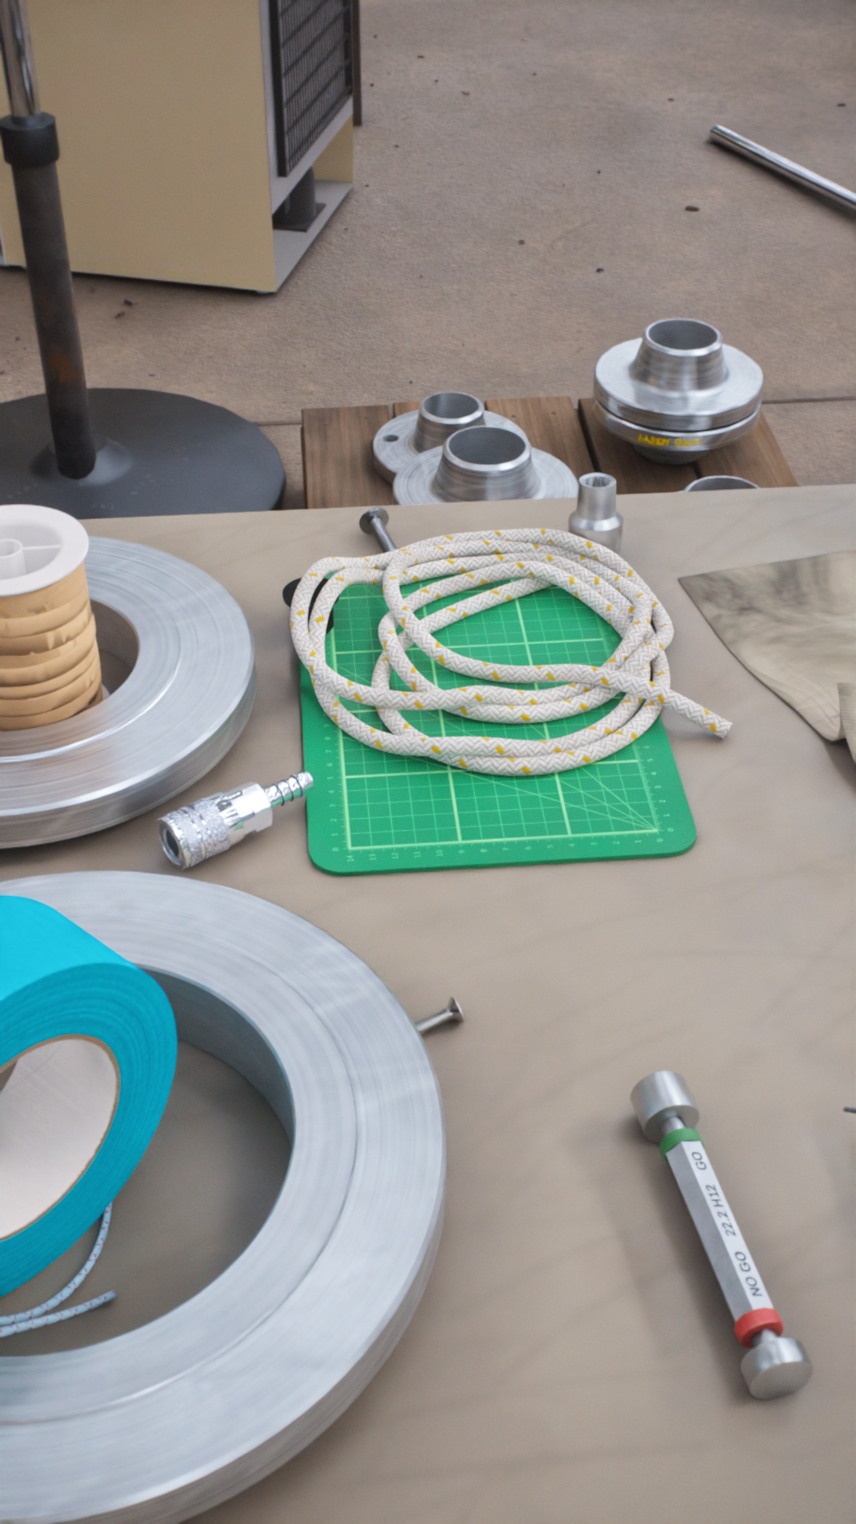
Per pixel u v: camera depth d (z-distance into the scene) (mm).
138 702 809
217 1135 656
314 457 1990
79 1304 600
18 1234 589
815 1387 575
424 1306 599
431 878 765
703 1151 630
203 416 2243
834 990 712
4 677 798
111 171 2504
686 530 986
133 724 799
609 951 730
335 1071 629
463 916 746
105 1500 506
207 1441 520
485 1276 608
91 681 829
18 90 1782
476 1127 658
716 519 995
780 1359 559
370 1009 654
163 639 848
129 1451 518
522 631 905
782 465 1973
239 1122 661
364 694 838
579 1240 619
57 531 805
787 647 894
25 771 773
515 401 2093
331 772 817
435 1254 593
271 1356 542
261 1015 650
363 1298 558
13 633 783
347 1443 560
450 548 956
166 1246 618
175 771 784
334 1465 554
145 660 834
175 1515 520
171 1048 613
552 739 821
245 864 772
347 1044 641
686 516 997
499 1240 619
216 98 2397
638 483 1943
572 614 917
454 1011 693
